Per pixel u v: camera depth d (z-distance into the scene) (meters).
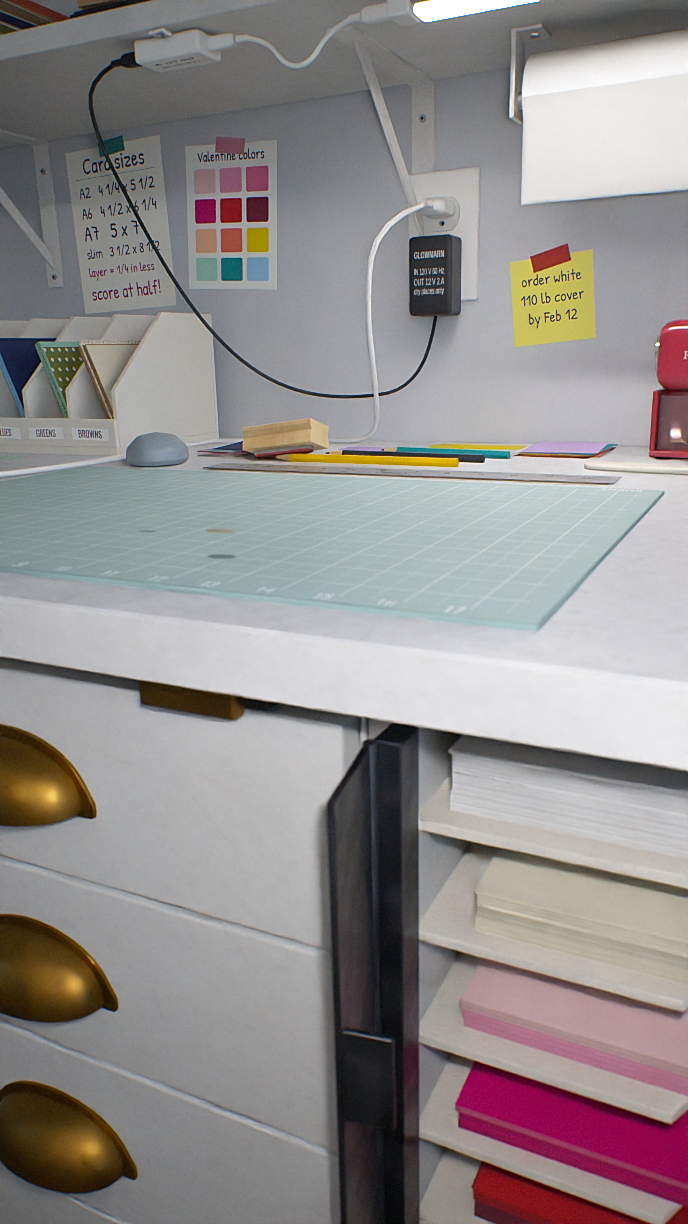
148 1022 0.451
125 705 0.401
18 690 0.429
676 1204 0.380
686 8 0.657
